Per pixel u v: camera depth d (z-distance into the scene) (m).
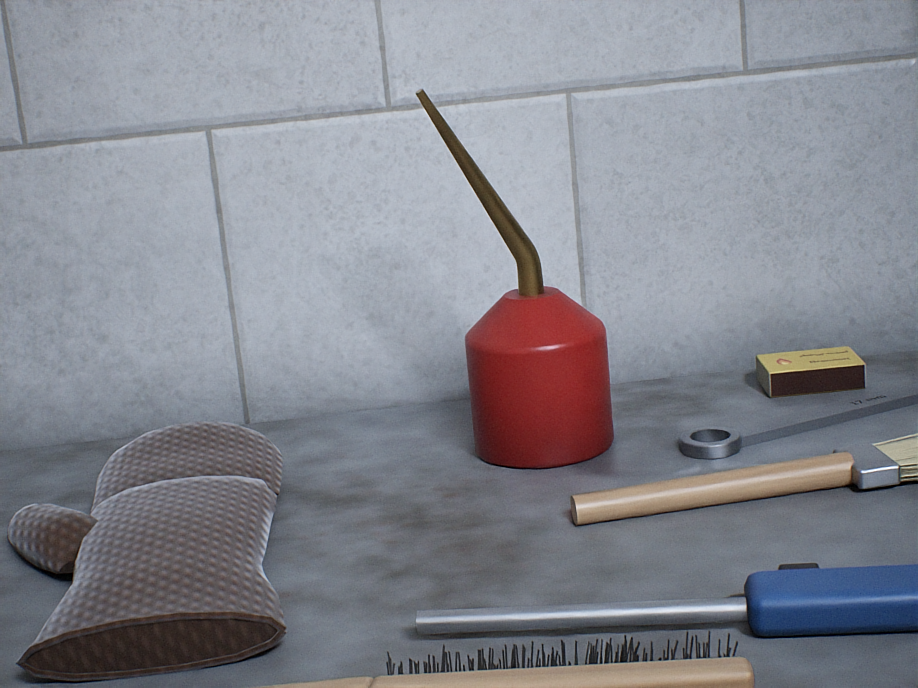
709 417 0.869
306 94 0.904
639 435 0.852
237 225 0.919
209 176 0.912
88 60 0.891
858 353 0.963
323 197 0.919
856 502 0.734
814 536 0.701
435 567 0.708
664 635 0.623
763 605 0.606
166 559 0.681
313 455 0.870
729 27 0.911
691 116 0.922
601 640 0.580
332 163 0.914
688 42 0.911
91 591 0.664
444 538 0.739
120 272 0.922
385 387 0.949
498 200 0.805
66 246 0.916
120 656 0.628
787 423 0.830
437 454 0.853
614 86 0.914
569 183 0.926
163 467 0.808
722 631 0.621
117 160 0.906
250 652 0.631
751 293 0.950
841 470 0.747
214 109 0.902
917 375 0.906
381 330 0.940
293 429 0.918
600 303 0.945
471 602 0.669
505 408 0.811
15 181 0.905
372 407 0.951
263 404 0.947
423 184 0.921
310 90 0.903
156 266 0.922
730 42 0.913
